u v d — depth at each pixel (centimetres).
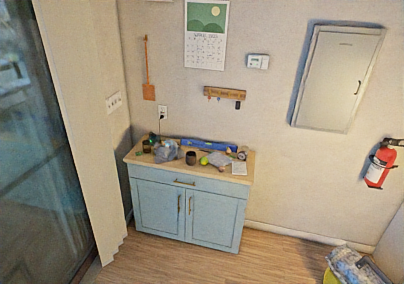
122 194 211.1
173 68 174.1
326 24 140.2
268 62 154.0
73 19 119.4
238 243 190.7
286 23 144.6
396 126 157.9
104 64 158.9
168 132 201.5
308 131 173.2
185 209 188.5
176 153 173.0
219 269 194.3
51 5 104.3
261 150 189.3
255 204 216.6
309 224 213.2
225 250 198.4
